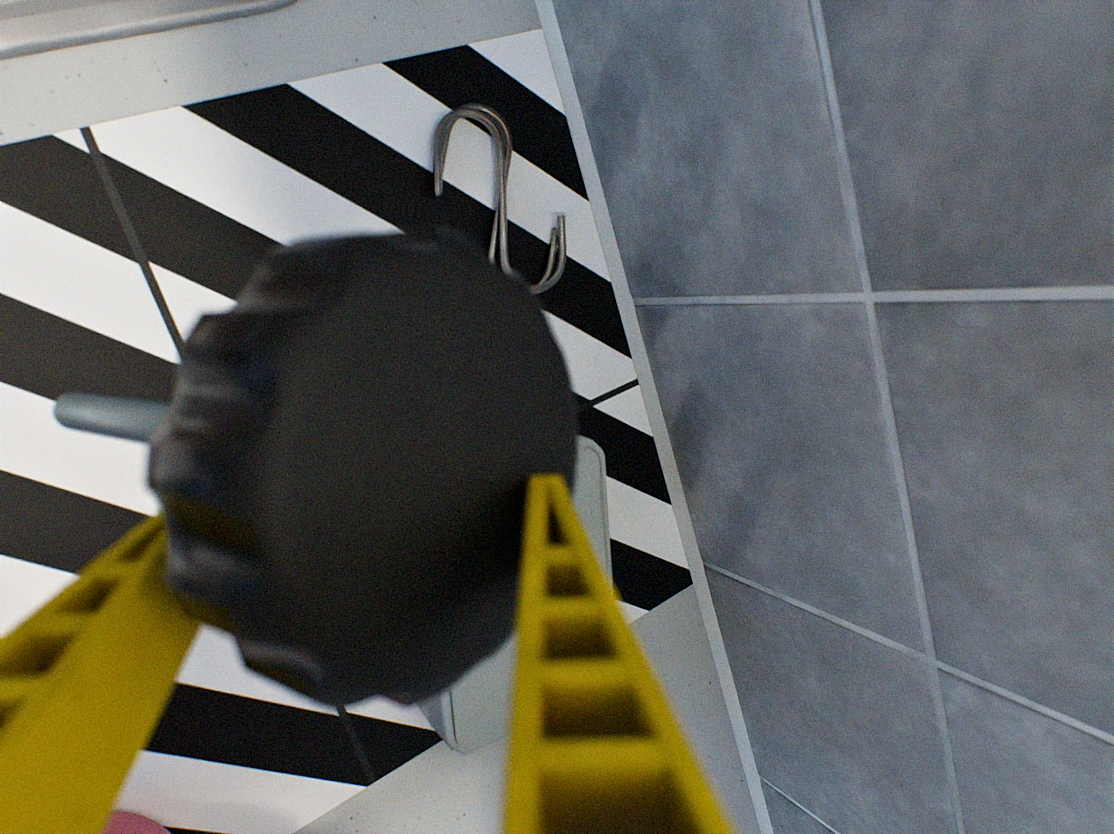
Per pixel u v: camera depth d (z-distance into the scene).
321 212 0.314
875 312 0.265
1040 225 0.207
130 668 0.084
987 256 0.223
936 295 0.243
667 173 0.326
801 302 0.292
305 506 0.076
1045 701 0.266
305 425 0.075
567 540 0.090
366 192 0.322
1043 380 0.223
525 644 0.074
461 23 0.334
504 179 0.342
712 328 0.341
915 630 0.307
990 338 0.232
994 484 0.250
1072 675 0.253
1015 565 0.255
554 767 0.062
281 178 0.305
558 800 0.063
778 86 0.261
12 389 0.270
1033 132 0.199
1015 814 0.299
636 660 0.071
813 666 0.376
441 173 0.328
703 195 0.313
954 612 0.286
